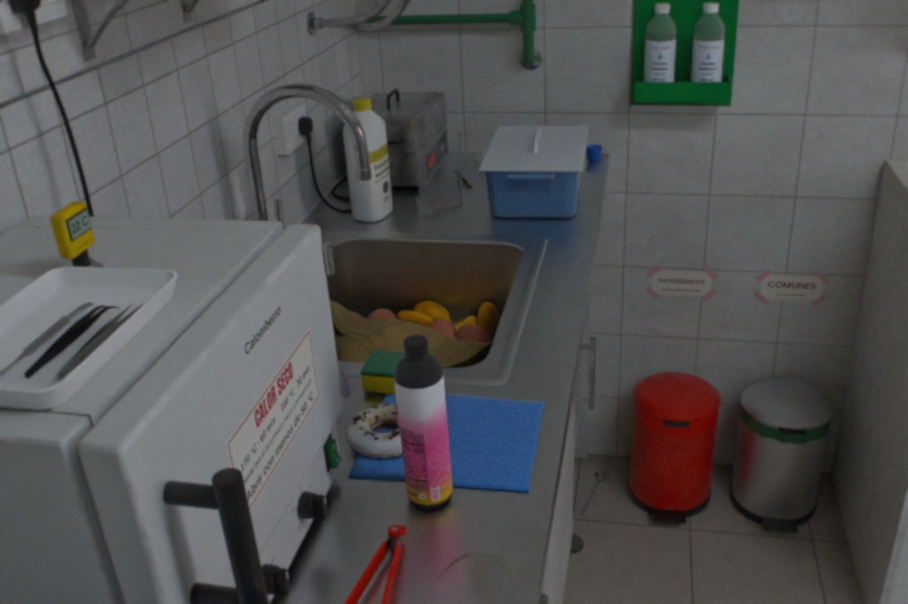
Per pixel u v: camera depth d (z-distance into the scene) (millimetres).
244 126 1418
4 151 969
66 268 792
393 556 904
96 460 584
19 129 991
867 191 2049
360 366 1293
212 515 706
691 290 2252
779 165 2065
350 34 2085
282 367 833
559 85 2088
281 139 1689
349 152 1752
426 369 923
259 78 1608
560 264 1580
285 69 1722
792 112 2004
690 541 2204
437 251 1711
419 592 890
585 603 2041
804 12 1903
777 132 2032
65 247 804
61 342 681
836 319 2208
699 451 2196
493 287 1716
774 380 2239
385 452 1077
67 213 799
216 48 1441
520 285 1506
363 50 2148
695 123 2062
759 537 2201
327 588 902
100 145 1145
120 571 631
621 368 2400
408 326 1592
